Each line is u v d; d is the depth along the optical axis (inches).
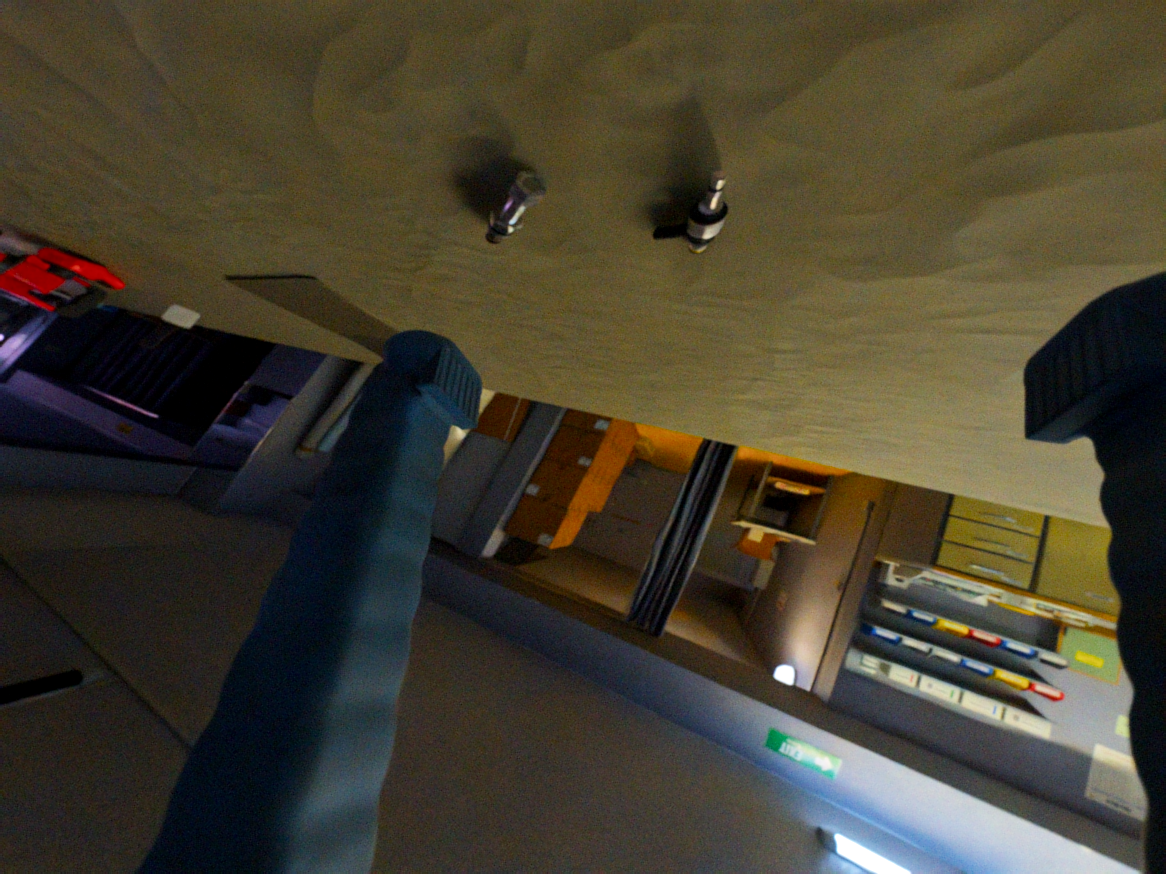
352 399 135.66
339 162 11.49
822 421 20.38
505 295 17.00
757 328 13.47
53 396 209.85
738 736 77.68
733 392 20.17
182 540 96.38
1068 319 9.07
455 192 11.25
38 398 213.71
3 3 9.42
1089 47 4.84
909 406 15.76
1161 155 5.66
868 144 6.69
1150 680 2.63
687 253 10.79
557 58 6.85
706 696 81.56
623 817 53.08
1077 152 5.92
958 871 62.88
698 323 14.36
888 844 64.20
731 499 262.14
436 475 5.82
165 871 2.51
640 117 7.43
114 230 25.10
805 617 121.29
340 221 14.95
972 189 6.89
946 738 80.54
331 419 134.16
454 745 56.69
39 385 219.28
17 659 48.69
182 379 218.03
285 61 8.62
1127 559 3.09
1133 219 6.59
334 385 139.16
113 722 44.36
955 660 79.40
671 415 28.51
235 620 70.48
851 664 88.56
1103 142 5.71
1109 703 76.25
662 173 8.51
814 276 10.17
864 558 100.11
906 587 87.84
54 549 74.96
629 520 280.98
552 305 16.58
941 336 10.99
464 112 8.51
